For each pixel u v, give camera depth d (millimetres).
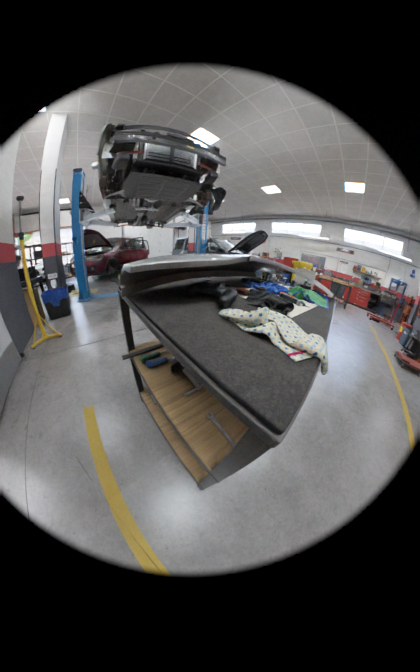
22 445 389
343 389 913
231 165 3011
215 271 756
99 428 678
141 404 894
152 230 8505
